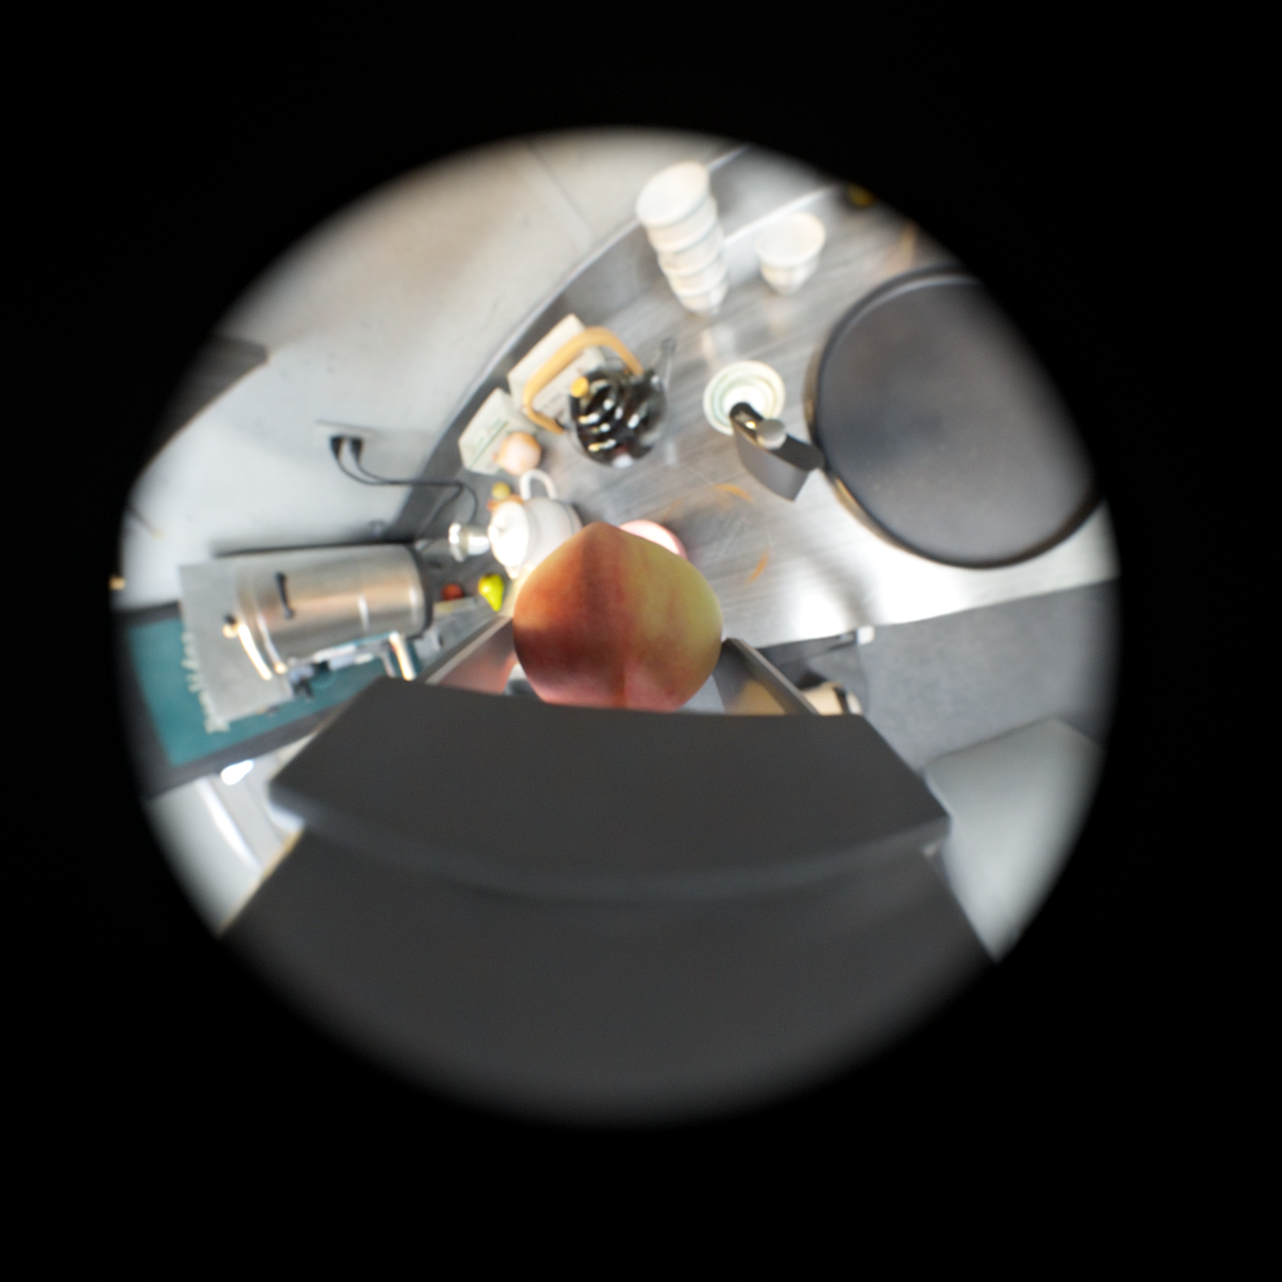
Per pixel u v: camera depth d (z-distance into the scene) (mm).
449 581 718
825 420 214
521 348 305
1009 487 129
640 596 71
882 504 210
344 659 626
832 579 264
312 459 333
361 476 451
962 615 649
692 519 334
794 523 271
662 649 73
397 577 477
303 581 325
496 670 85
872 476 207
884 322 142
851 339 167
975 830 452
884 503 208
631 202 141
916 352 138
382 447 408
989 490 142
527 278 214
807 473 167
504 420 362
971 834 453
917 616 218
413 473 534
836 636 788
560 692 77
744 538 307
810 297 170
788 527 276
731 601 337
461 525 514
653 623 72
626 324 285
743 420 172
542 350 300
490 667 80
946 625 692
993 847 373
